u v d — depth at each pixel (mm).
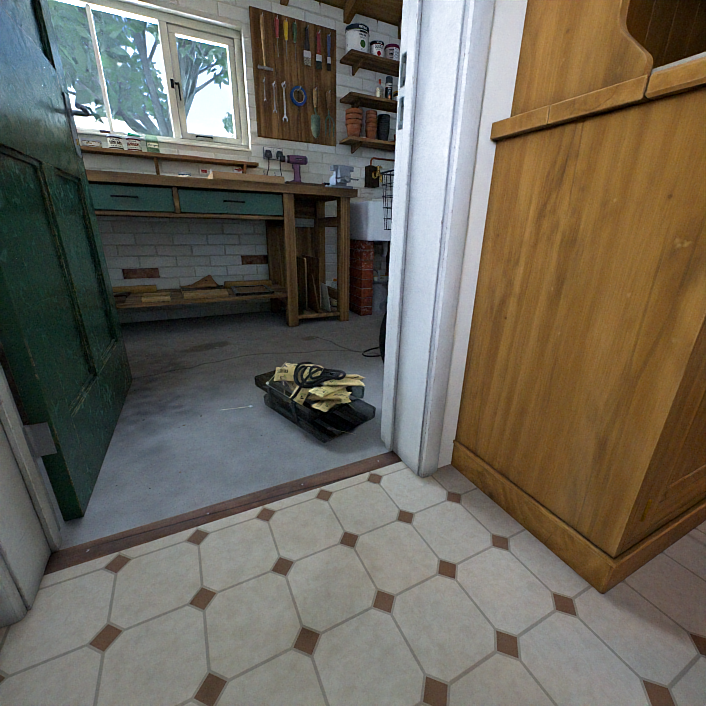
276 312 2807
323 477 964
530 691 526
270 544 761
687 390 541
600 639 595
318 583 680
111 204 1777
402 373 975
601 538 657
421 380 898
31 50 893
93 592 655
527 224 704
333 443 1122
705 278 477
